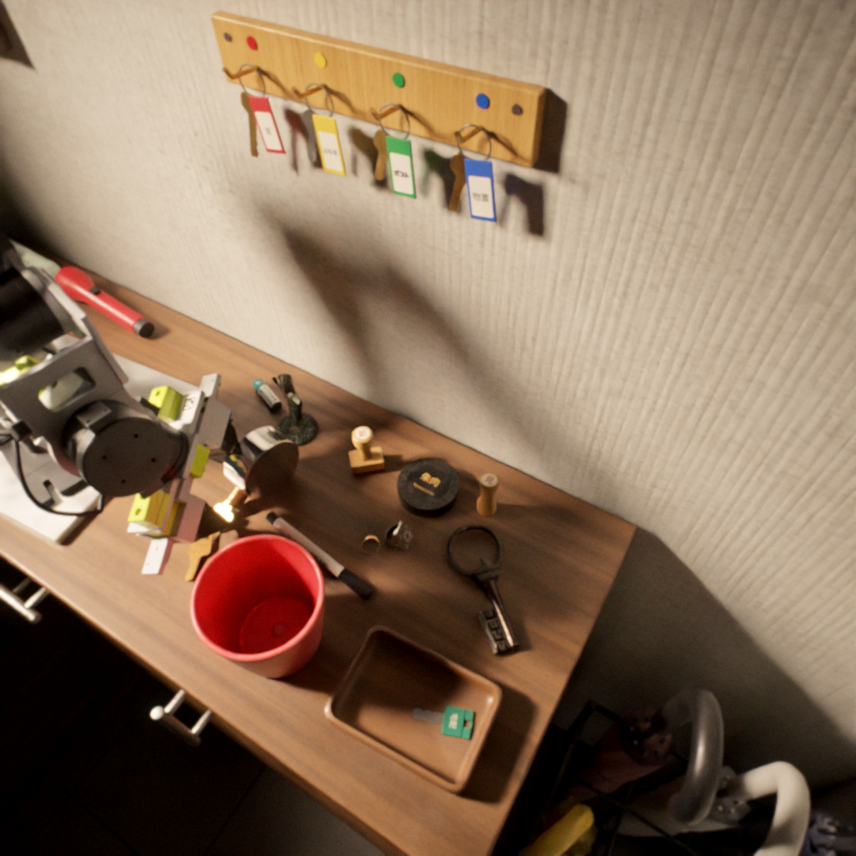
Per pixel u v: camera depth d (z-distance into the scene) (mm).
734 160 373
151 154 672
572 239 469
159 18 535
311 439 726
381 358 706
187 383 773
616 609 815
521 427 658
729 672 774
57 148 764
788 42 321
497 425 677
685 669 827
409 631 586
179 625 595
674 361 496
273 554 556
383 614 597
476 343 605
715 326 455
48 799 1256
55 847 1206
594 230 454
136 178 719
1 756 1307
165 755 1301
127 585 621
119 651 1142
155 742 1317
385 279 611
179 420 601
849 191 352
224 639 542
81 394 461
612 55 369
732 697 812
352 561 632
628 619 816
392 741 524
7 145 825
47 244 972
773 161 362
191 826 1223
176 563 635
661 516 636
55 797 1258
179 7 515
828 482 497
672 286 452
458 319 595
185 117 603
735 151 369
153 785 1268
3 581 1550
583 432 611
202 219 705
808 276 396
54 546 649
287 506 673
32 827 1227
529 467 700
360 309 665
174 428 574
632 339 503
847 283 387
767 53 329
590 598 603
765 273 409
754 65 336
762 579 620
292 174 579
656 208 418
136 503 543
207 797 1253
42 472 681
